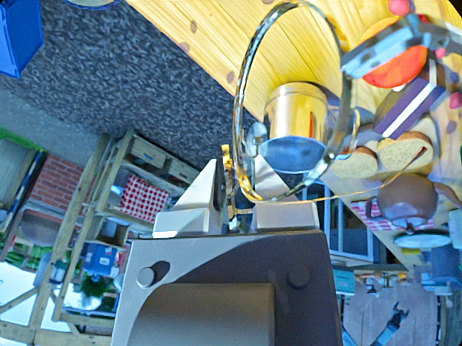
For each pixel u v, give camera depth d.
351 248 2.146
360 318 2.342
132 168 2.255
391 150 0.433
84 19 1.286
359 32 0.286
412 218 0.510
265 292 0.055
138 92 1.816
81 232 1.980
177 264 0.073
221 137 2.175
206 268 0.070
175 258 0.074
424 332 1.900
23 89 1.976
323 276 0.062
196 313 0.051
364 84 0.357
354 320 2.372
